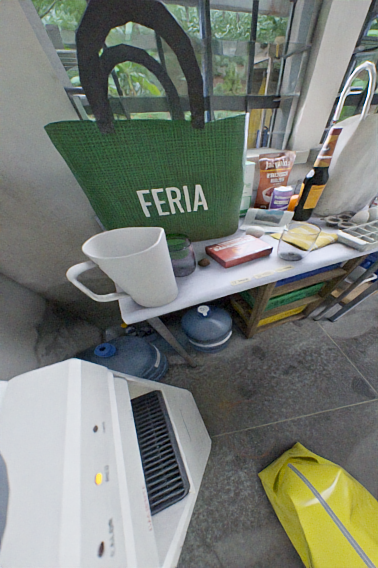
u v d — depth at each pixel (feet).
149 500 1.095
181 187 1.325
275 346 3.763
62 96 1.285
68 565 0.396
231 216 1.682
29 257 2.108
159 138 1.077
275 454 2.554
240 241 1.616
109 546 0.486
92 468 0.555
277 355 3.619
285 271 1.427
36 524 0.432
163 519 0.972
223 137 1.153
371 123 1.404
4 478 0.486
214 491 2.319
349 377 3.267
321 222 2.048
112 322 3.793
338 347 3.701
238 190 1.475
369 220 1.889
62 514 0.443
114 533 0.517
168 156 1.157
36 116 1.315
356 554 1.386
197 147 1.155
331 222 1.893
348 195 1.885
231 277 1.388
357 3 1.427
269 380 3.279
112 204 1.324
